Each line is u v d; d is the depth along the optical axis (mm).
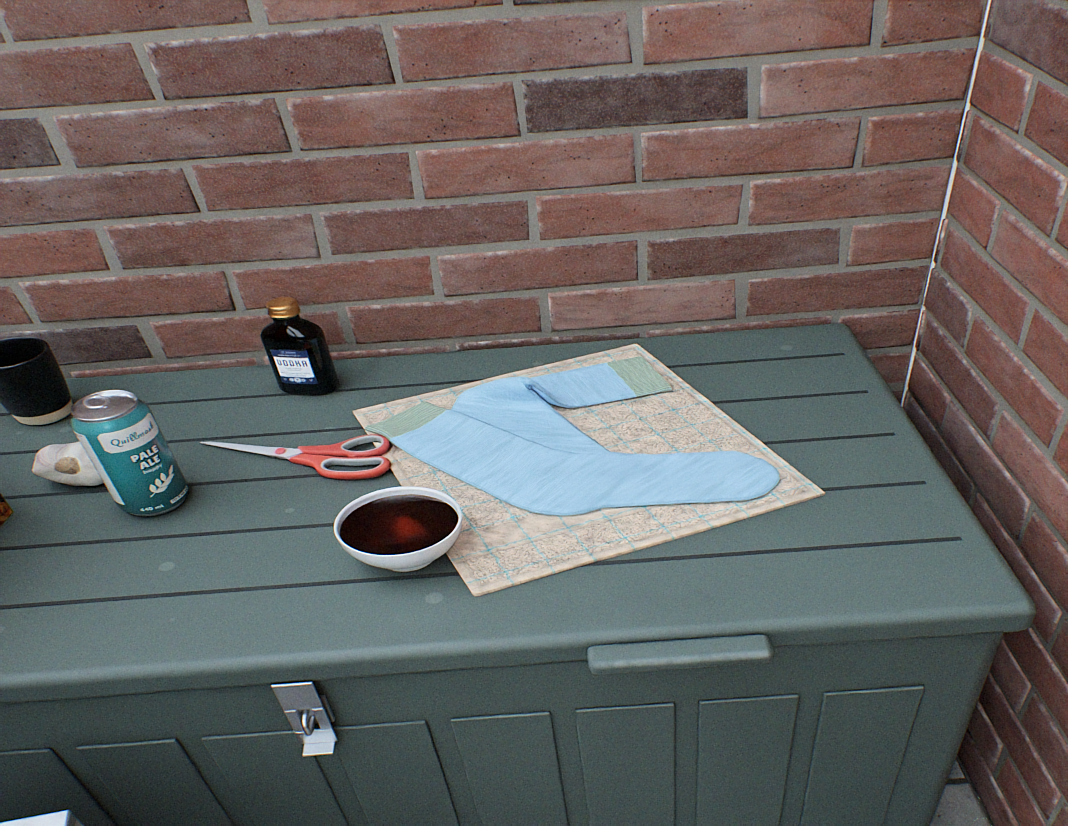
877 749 1009
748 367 1186
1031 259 997
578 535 949
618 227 1186
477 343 1296
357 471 1043
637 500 974
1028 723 1132
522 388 1108
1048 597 1052
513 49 1034
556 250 1203
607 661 829
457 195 1145
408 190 1141
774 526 948
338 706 917
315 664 851
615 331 1295
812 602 863
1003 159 1030
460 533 962
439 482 1032
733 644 835
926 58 1059
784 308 1280
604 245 1201
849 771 1038
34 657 869
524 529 961
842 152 1130
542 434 1079
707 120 1098
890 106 1098
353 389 1201
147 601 918
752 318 1291
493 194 1150
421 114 1077
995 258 1072
